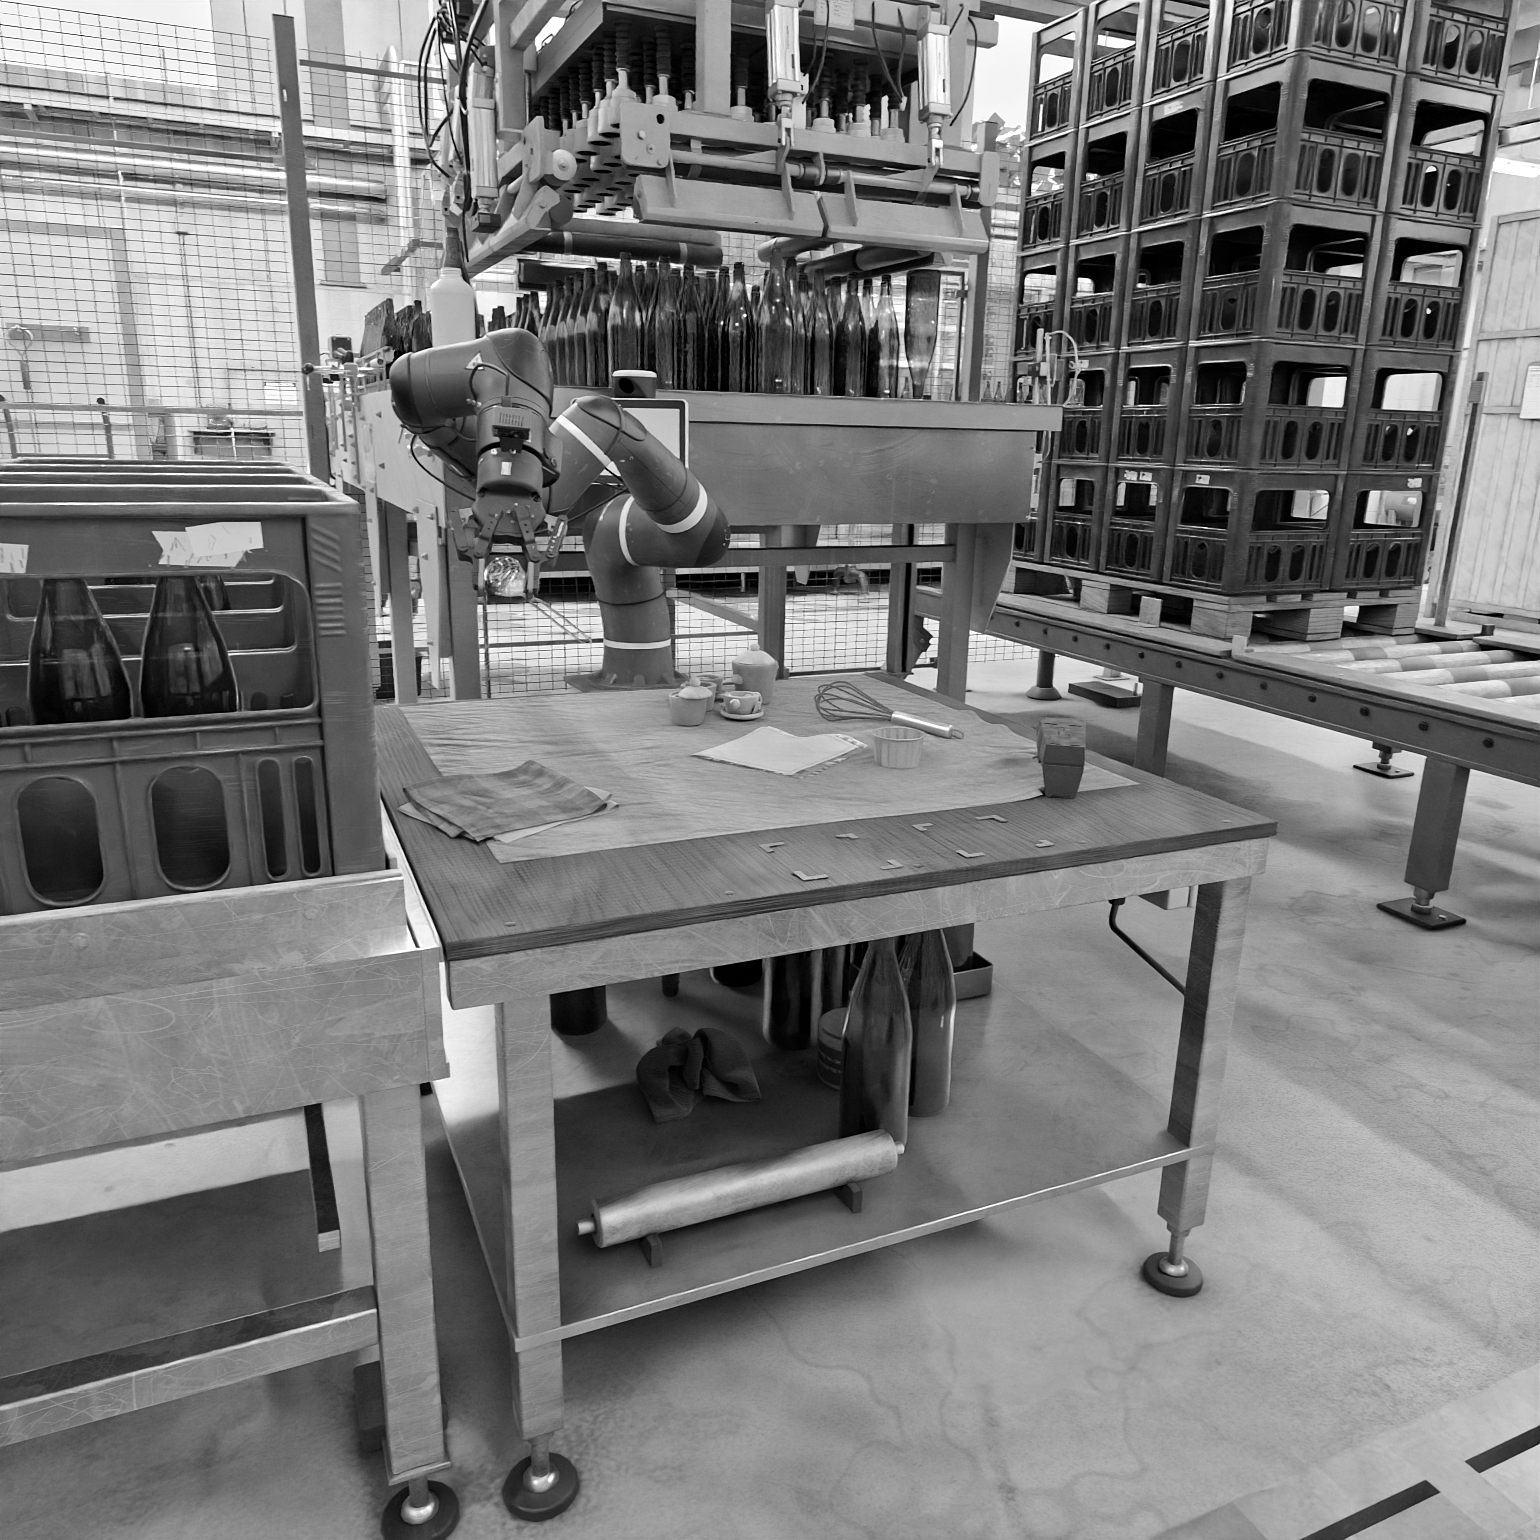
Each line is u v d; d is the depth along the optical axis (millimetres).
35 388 5327
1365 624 3838
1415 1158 1855
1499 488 7359
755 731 1711
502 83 2935
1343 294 3318
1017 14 10217
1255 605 3478
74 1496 1220
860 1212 1353
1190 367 3485
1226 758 4206
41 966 944
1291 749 4352
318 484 1249
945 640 3130
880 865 1211
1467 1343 1473
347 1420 1321
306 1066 985
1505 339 7239
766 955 1146
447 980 1034
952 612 3090
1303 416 3363
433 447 1555
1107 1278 1573
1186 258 3460
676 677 2450
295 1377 1379
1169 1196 1534
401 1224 1080
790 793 1445
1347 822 3516
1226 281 3346
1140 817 1386
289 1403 1342
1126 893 1320
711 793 1438
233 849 1009
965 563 3066
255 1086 972
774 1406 1353
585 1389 1371
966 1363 1422
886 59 2824
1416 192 3331
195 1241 1604
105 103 7412
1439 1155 1864
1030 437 2840
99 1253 1576
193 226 8050
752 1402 1358
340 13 8066
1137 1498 1246
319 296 8465
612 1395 1363
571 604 7579
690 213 2557
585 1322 1179
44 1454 1268
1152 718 3561
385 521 3496
